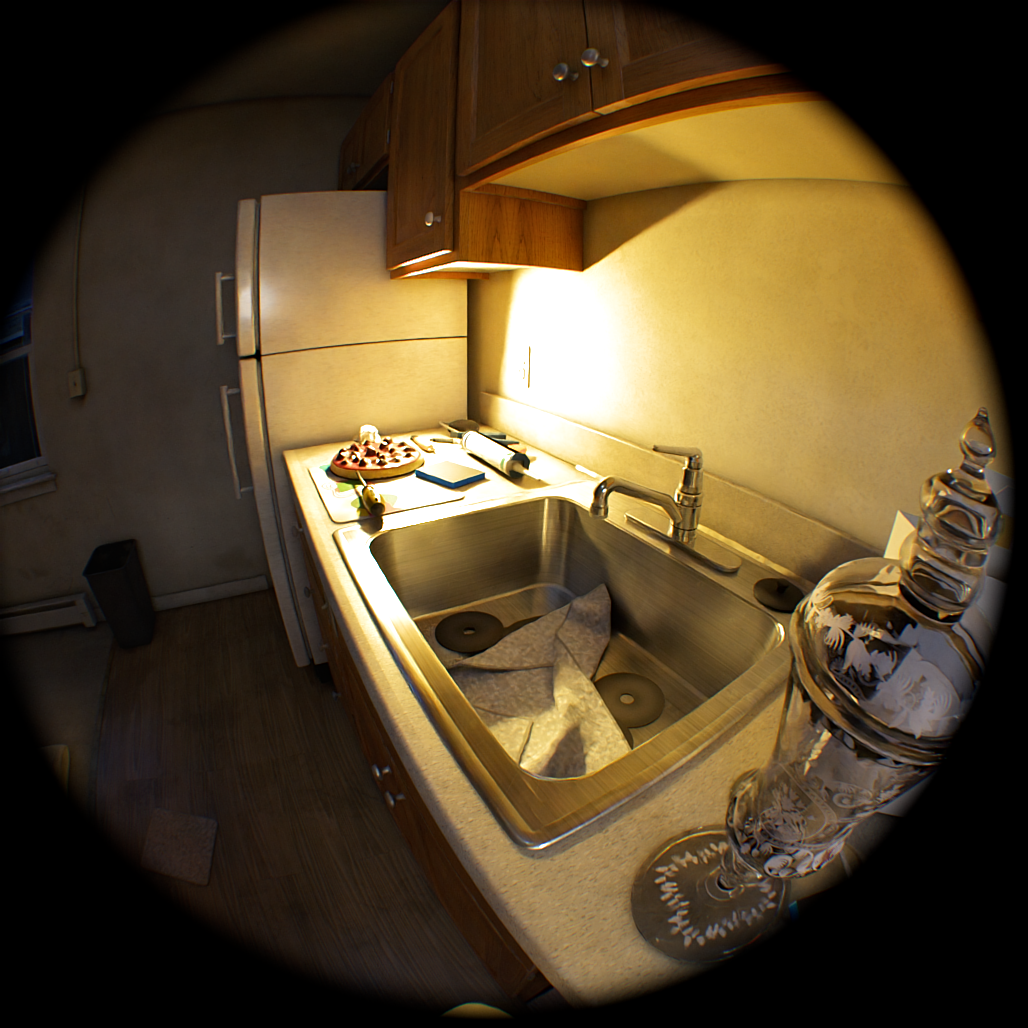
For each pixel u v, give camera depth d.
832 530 0.564
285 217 1.025
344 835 1.018
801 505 0.628
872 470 0.502
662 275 0.780
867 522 0.520
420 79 0.785
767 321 0.614
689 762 0.354
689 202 0.668
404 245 1.020
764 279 0.594
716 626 0.637
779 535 0.655
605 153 0.564
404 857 0.973
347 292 1.198
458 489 0.977
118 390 1.517
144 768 1.049
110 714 1.217
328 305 1.186
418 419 1.444
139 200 1.238
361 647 0.514
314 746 1.326
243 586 2.110
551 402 1.187
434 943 0.716
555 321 1.102
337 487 0.976
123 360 1.487
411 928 0.755
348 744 1.354
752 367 0.664
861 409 0.502
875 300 0.433
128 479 1.662
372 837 1.025
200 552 1.955
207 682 1.522
